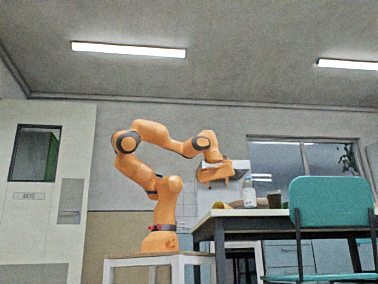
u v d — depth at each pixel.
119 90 4.283
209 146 1.706
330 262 3.396
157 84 4.175
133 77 4.009
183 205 4.021
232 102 4.640
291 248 3.392
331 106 4.870
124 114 4.372
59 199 2.850
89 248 3.680
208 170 1.727
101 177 4.006
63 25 3.141
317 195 1.338
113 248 3.717
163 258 1.332
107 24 3.146
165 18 3.095
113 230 3.791
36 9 2.943
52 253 2.680
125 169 1.539
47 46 3.421
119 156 1.542
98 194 3.923
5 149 2.926
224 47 3.524
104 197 3.920
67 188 2.897
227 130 4.511
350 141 4.846
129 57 3.636
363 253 3.485
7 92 3.653
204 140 1.695
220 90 4.362
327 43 3.516
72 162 2.993
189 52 3.586
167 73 3.951
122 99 4.401
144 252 1.433
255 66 3.872
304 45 3.535
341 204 1.347
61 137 3.062
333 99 4.696
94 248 3.688
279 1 2.943
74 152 3.031
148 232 3.841
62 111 3.161
